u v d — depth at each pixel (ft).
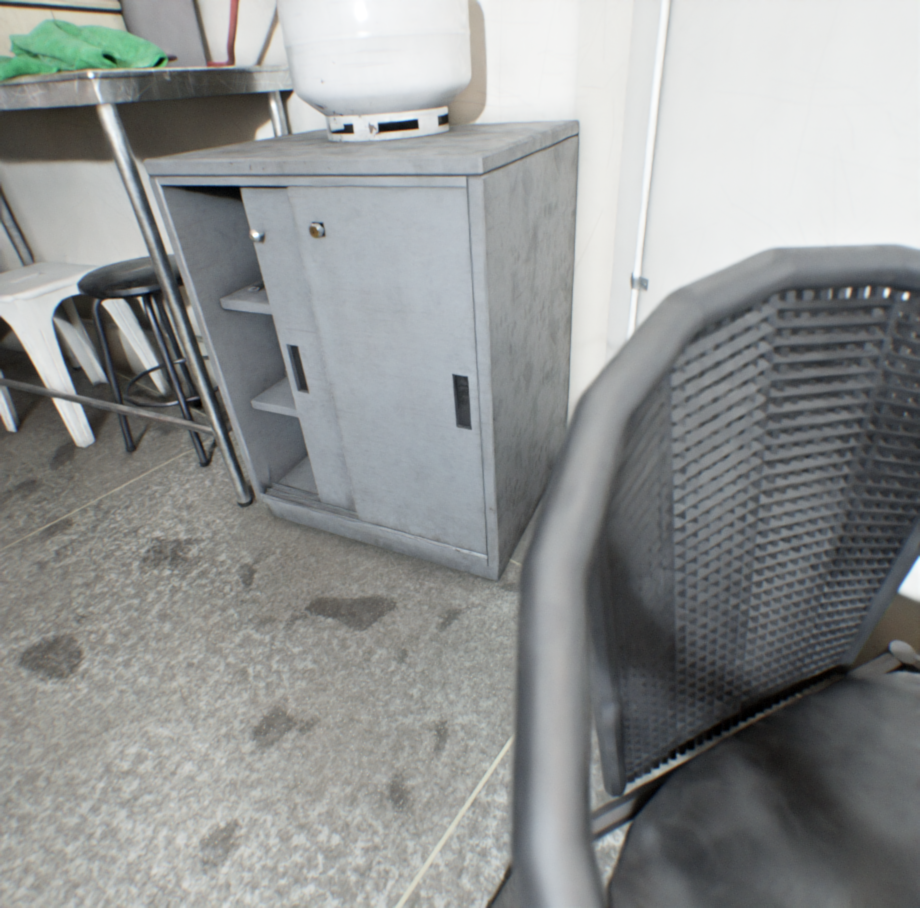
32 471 5.231
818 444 1.264
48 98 3.067
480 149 2.432
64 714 3.136
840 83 2.187
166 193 3.118
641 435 0.972
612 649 1.064
